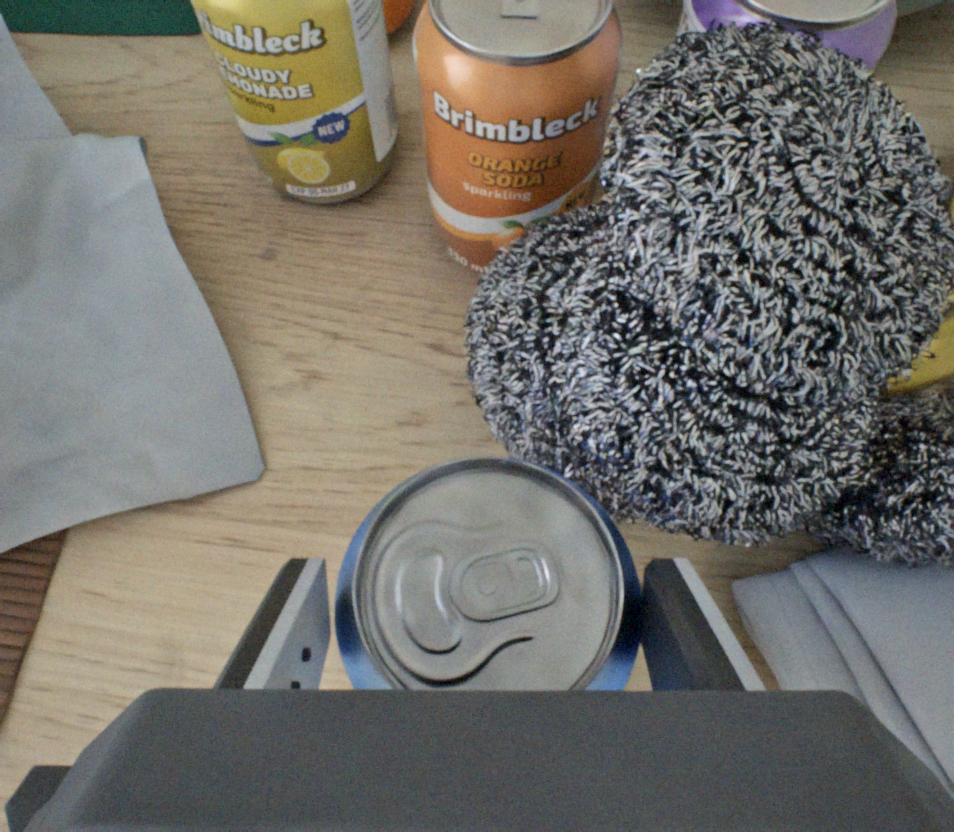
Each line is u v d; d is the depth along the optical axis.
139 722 0.096
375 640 0.152
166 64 0.383
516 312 0.248
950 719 0.189
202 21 0.265
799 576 0.250
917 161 0.194
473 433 0.297
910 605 0.223
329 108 0.288
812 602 0.242
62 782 0.100
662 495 0.207
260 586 0.276
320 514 0.286
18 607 0.271
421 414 0.301
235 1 0.249
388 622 0.153
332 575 0.276
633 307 0.204
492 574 0.156
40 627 0.271
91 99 0.375
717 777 0.087
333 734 0.094
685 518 0.204
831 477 0.212
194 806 0.084
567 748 0.091
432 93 0.243
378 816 0.083
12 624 0.269
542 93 0.229
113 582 0.277
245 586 0.276
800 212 0.175
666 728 0.094
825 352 0.174
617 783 0.086
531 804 0.084
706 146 0.173
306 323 0.320
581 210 0.254
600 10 0.234
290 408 0.304
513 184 0.260
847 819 0.081
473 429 0.298
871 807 0.083
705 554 0.276
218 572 0.278
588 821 0.082
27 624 0.269
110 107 0.372
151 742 0.093
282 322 0.320
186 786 0.086
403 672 0.150
